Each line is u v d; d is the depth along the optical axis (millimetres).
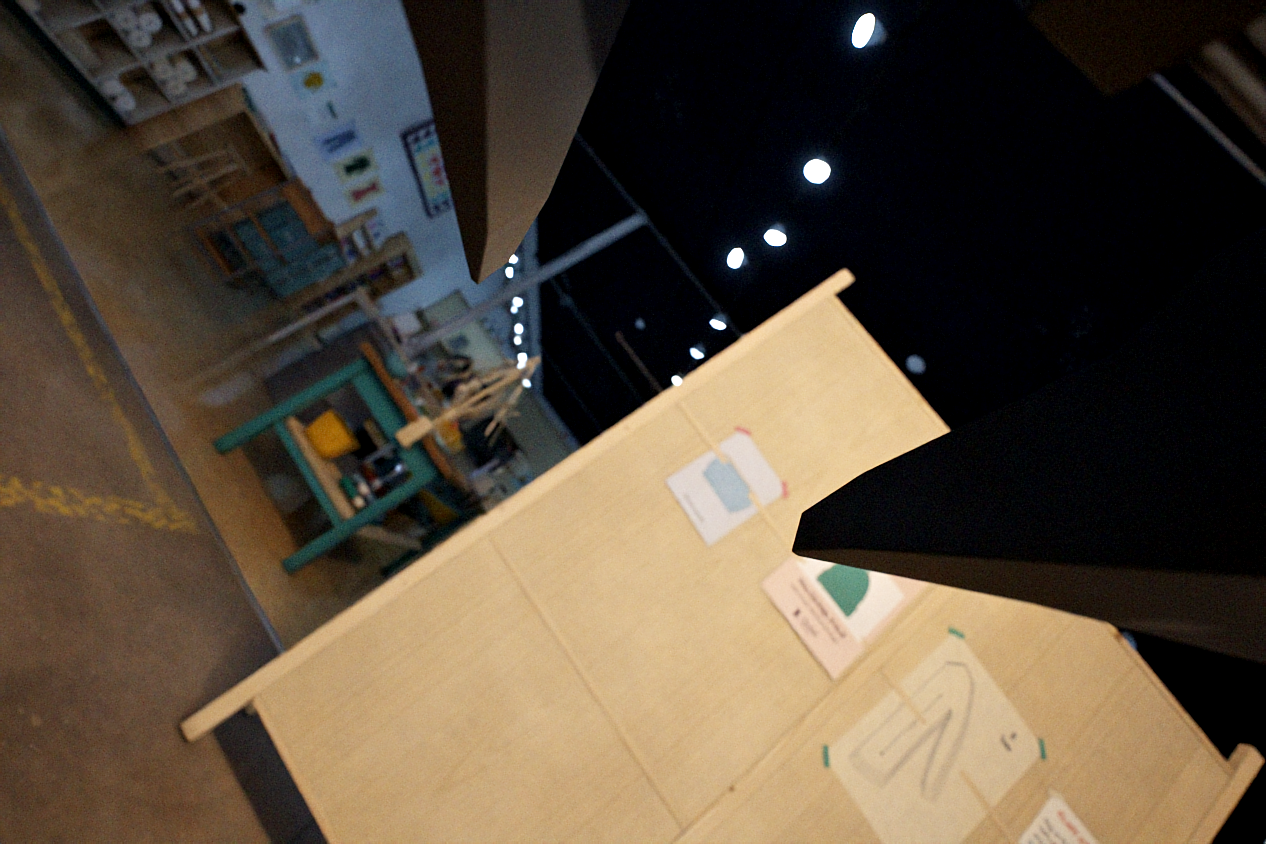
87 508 1417
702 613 1463
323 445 2645
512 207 87
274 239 6160
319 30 5265
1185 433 65
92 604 1239
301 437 2568
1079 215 3025
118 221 3058
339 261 7089
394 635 1360
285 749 1262
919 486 91
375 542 4033
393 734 1299
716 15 4314
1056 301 3385
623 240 7836
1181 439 65
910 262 4110
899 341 4630
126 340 2237
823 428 1661
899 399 1721
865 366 1741
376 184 7280
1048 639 1556
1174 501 60
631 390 11282
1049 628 1566
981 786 1420
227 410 2845
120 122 4713
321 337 8771
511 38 60
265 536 2333
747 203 5246
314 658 1324
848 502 102
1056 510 70
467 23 56
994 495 79
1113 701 1527
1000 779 1430
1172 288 2852
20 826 834
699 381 1653
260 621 1872
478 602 1405
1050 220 3161
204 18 4269
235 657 1617
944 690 1479
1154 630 63
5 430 1312
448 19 57
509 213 87
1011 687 1504
